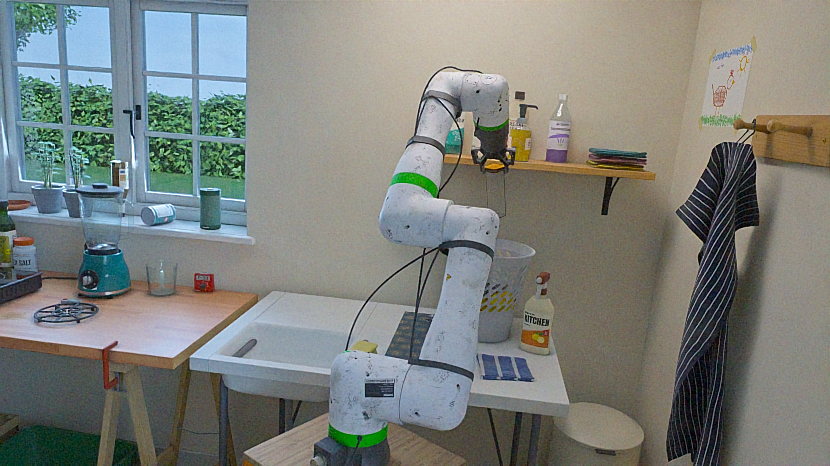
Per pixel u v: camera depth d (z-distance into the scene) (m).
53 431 2.361
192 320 1.957
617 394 2.202
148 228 2.270
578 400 2.227
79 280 2.089
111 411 1.795
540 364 1.761
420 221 1.384
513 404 1.546
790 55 1.280
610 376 2.191
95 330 1.819
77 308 1.947
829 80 1.120
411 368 1.261
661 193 2.031
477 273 1.322
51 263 2.394
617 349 2.166
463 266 1.322
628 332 2.147
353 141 2.130
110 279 2.088
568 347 2.188
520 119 1.888
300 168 2.177
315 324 1.947
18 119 2.503
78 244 2.361
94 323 1.872
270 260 2.269
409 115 2.085
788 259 1.205
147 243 2.321
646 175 1.833
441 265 2.185
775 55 1.350
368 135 2.119
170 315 1.986
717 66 1.700
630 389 2.192
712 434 1.381
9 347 1.734
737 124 1.301
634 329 2.142
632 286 2.110
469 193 2.116
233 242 2.236
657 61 1.944
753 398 1.294
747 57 1.500
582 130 2.021
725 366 1.379
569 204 2.078
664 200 2.034
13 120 2.485
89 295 2.076
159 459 2.259
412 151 1.493
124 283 2.135
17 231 2.384
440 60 2.032
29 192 2.546
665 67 1.945
